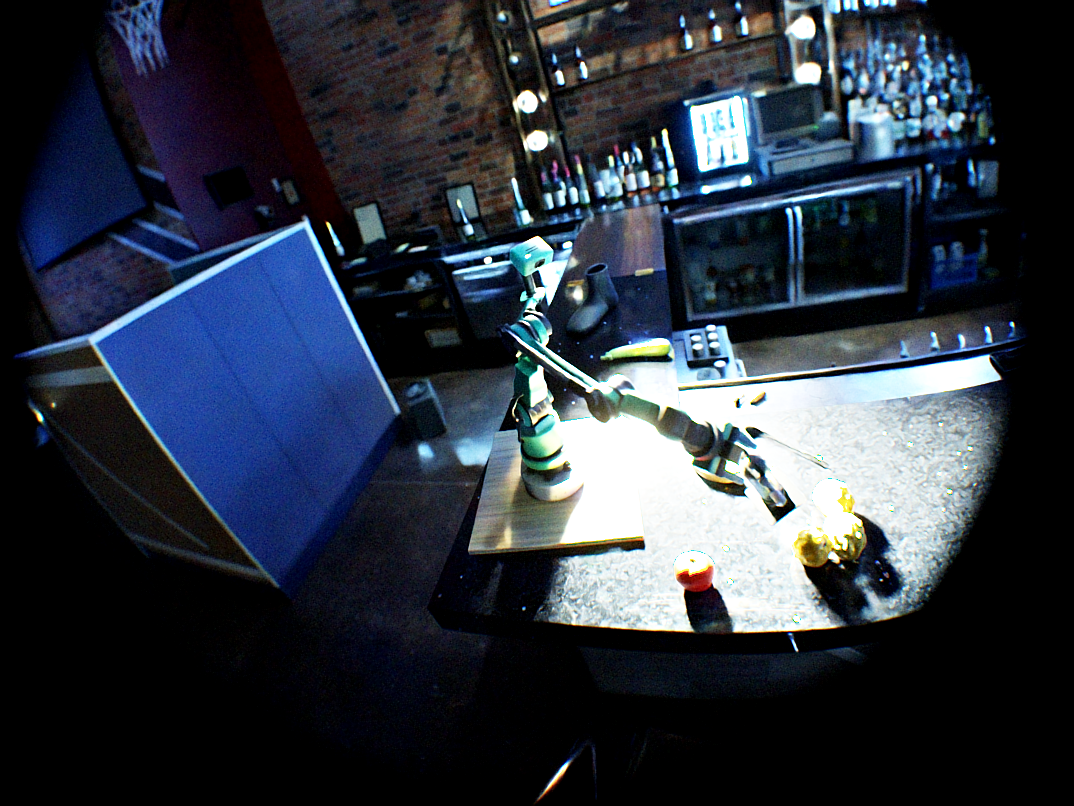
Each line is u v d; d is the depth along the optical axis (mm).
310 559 2241
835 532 641
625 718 1291
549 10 3089
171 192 3033
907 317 2624
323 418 2516
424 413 2943
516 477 1020
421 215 4102
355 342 2869
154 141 2924
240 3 3568
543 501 935
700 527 788
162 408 1684
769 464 845
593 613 703
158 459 1722
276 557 2048
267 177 3902
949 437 750
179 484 1773
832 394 984
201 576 2341
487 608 762
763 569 678
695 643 640
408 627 1813
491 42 2990
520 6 2839
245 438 2029
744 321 3163
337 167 4100
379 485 2723
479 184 3833
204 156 3314
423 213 4097
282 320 2354
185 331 1835
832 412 921
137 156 2968
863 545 620
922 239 2453
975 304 2476
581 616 704
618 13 2991
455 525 2280
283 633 1902
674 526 807
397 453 2966
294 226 2523
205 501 1775
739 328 3118
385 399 3061
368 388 2917
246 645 1865
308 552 2239
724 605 648
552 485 911
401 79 3581
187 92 3203
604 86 3239
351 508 2598
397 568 2120
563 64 3238
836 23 2409
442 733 1378
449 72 3464
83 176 3131
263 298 2259
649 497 883
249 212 3676
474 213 3802
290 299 2427
